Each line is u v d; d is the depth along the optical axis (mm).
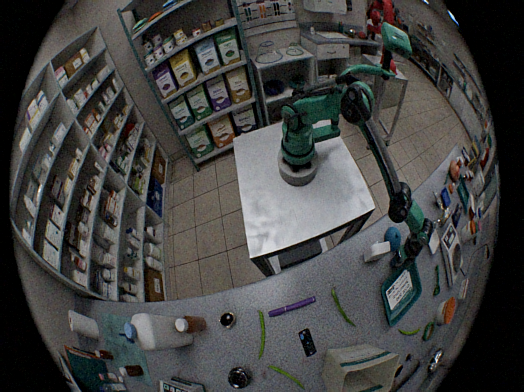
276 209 541
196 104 1411
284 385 285
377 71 329
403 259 269
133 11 674
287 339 356
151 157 1655
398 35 182
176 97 1327
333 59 1563
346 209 484
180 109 1391
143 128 1628
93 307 464
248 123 1731
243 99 1508
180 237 1615
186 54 1063
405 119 1666
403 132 1576
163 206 1695
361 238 429
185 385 275
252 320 401
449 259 214
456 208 274
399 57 1200
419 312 234
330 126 535
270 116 1915
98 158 823
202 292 1319
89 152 746
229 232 1533
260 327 387
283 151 511
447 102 1605
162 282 1292
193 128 1550
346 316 336
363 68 337
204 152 1838
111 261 758
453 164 316
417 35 1796
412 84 2066
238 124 1712
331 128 526
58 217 379
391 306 295
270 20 1211
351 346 290
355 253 416
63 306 255
